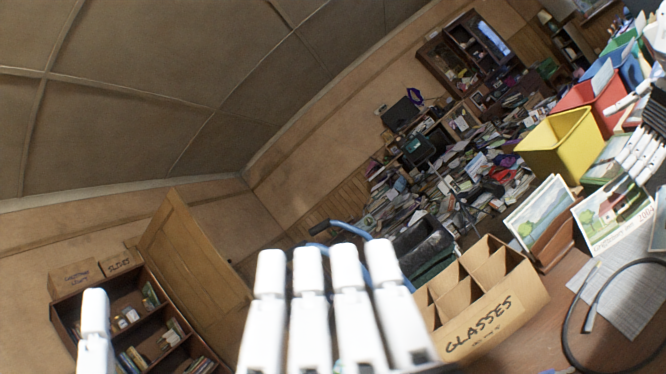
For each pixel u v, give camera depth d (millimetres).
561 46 2891
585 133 738
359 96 4166
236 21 1717
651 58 585
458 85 3617
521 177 2374
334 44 3143
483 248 483
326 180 4403
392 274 126
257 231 3932
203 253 1753
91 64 987
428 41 3587
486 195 2651
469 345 338
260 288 120
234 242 3296
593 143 736
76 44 791
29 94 670
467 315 336
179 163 2813
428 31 3821
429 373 61
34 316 710
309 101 4241
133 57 1244
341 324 100
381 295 115
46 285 930
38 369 511
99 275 1234
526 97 3015
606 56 874
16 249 785
